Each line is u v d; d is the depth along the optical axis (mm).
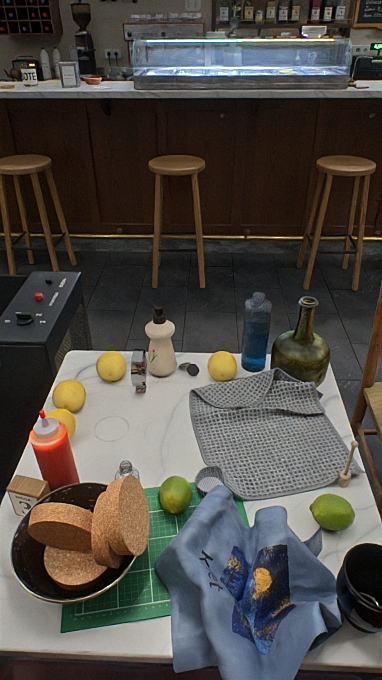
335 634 640
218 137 2964
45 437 734
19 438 1501
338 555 733
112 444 925
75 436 944
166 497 764
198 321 2667
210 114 2889
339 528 742
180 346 2468
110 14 4566
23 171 2608
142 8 4527
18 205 3278
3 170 2608
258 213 3238
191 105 2856
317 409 982
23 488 755
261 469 869
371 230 3263
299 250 3391
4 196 2733
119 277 3119
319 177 2799
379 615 584
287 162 3034
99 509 650
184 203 3219
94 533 634
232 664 545
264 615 655
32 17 4432
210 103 2845
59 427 754
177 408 1008
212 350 2437
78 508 654
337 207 3190
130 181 3148
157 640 636
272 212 3229
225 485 794
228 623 594
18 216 3325
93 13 4567
